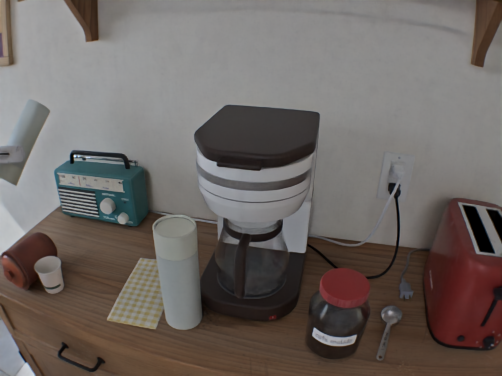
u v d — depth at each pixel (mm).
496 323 517
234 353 584
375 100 740
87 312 640
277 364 565
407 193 812
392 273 777
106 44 816
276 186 523
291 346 601
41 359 791
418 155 767
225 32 748
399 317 643
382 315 655
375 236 880
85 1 722
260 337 619
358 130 778
